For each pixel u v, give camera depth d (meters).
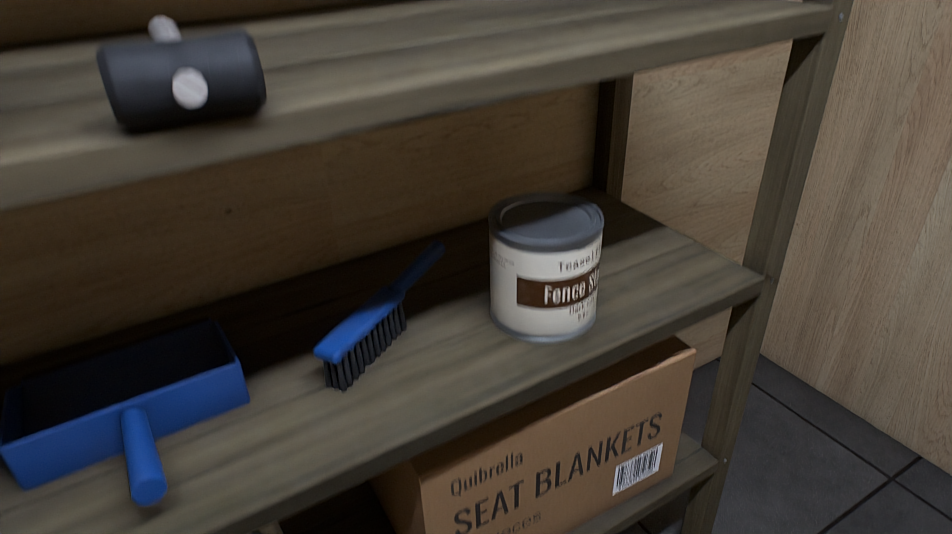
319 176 0.988
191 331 0.911
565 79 0.617
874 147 1.473
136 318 0.935
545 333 0.867
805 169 0.927
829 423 1.702
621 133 1.226
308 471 0.695
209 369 0.837
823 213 1.632
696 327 1.794
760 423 1.708
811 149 0.911
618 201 1.241
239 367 0.758
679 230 1.547
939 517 1.450
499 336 0.889
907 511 1.465
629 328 0.898
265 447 0.725
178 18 0.794
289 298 0.981
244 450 0.722
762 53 1.417
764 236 0.981
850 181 1.546
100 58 0.413
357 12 0.825
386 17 0.792
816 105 0.869
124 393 0.801
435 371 0.829
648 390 1.019
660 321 0.910
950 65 1.295
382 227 1.091
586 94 1.200
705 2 0.829
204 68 0.432
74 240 0.844
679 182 1.465
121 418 0.694
